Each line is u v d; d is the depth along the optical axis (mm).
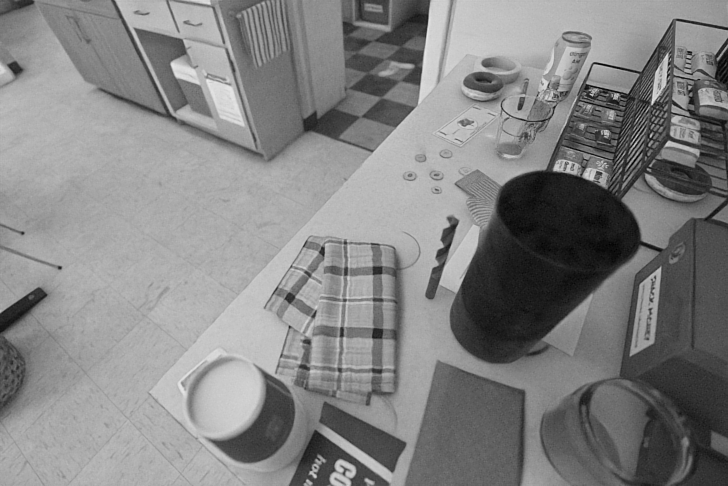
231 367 247
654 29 681
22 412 1215
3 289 1574
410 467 314
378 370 368
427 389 362
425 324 408
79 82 2974
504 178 563
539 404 346
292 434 291
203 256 1639
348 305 409
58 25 2321
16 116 2655
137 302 1494
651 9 663
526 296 257
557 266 218
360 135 2201
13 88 3003
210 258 1629
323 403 358
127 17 1783
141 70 2104
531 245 343
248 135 1925
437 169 585
